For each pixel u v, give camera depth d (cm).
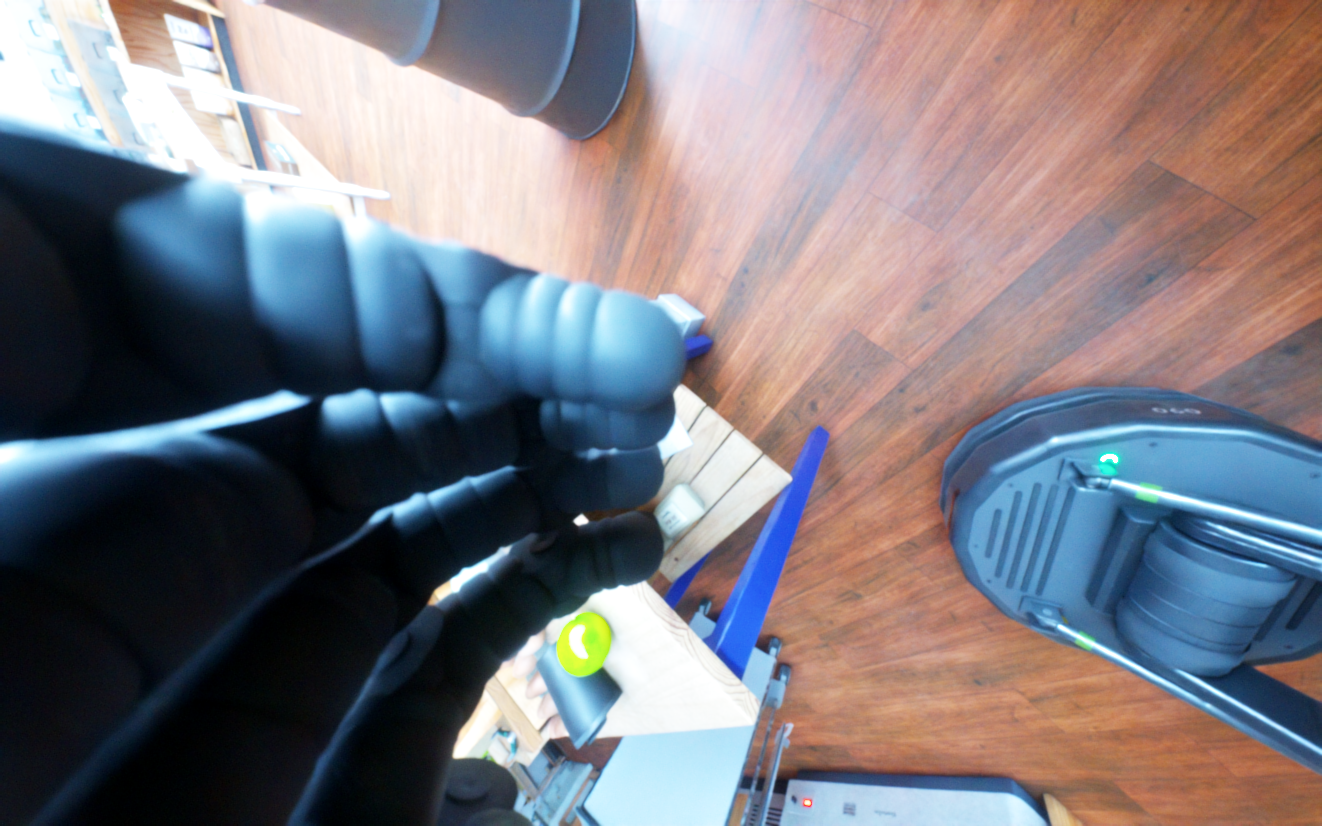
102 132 239.1
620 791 97.7
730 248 90.8
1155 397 50.7
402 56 62.8
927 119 60.6
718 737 110.5
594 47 76.9
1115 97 47.9
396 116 155.0
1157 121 46.5
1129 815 85.9
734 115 78.0
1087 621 56.0
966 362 71.4
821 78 66.7
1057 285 59.3
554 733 61.7
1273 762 64.3
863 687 124.7
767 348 95.8
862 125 66.1
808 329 87.5
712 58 75.9
